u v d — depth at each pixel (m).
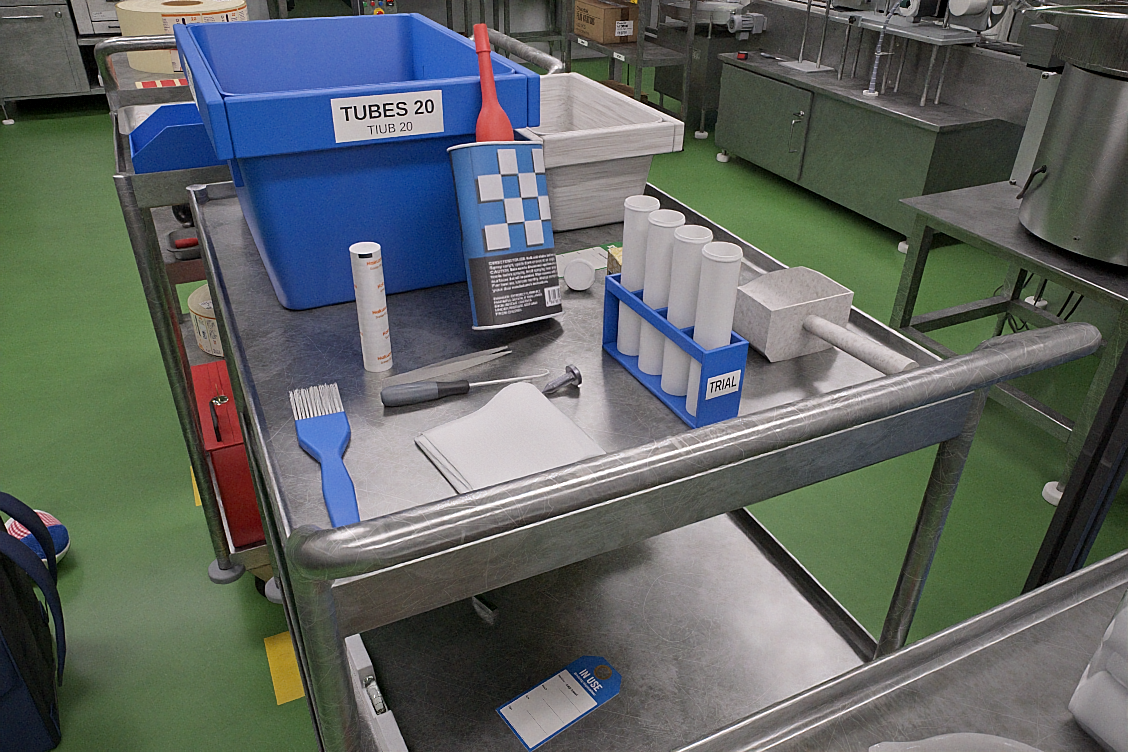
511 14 5.934
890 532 1.856
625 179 1.032
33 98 4.447
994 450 2.127
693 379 0.677
